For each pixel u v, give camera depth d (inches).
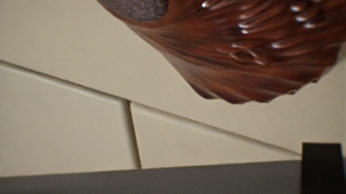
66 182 4.04
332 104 11.30
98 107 14.21
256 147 13.10
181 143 13.97
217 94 11.30
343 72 10.64
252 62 9.90
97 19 11.96
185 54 10.09
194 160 14.27
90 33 12.34
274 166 4.06
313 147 4.13
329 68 10.17
